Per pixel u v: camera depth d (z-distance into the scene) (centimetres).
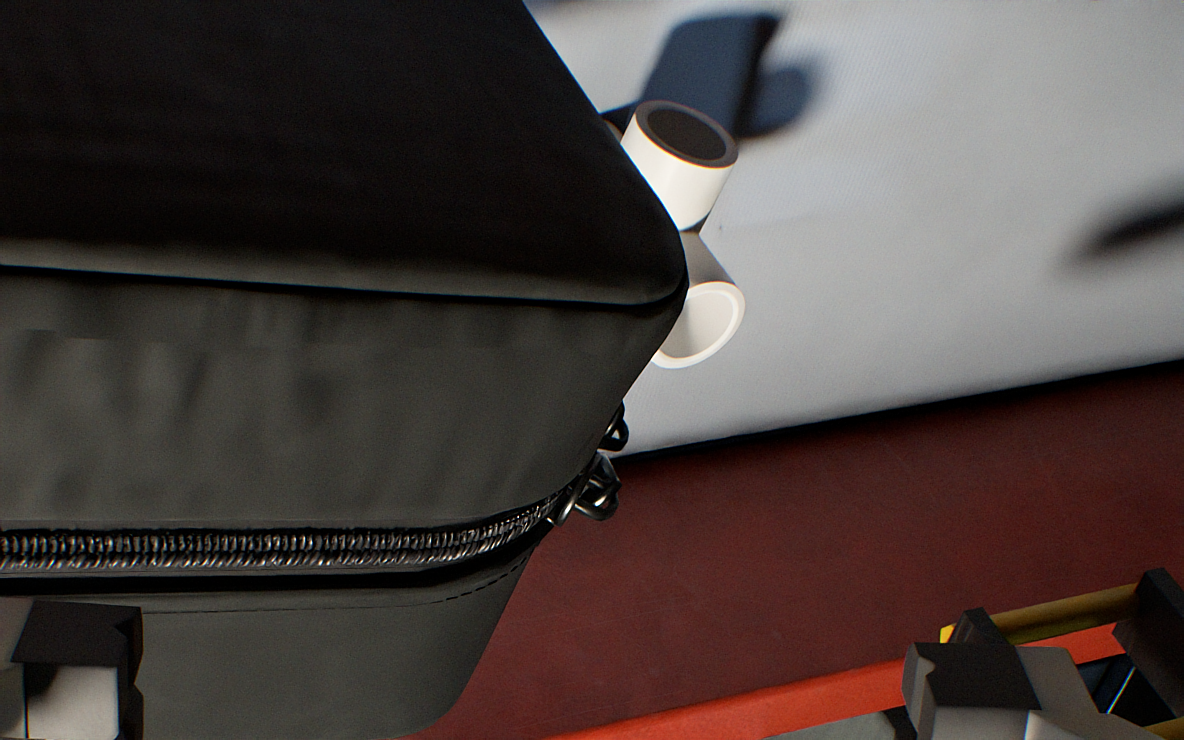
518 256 39.2
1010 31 68.3
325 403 38.0
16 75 35.7
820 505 75.9
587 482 44.0
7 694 22.5
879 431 78.9
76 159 35.4
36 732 22.9
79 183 35.1
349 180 38.0
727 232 69.3
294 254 36.7
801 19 64.5
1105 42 70.4
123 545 38.3
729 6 63.0
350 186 38.0
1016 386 80.9
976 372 79.4
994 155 71.9
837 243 71.7
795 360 74.8
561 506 45.0
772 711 70.8
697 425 75.0
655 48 63.0
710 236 69.1
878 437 78.7
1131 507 79.1
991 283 76.3
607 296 40.2
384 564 41.2
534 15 60.4
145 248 35.3
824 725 95.9
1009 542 76.7
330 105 38.9
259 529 39.4
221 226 36.1
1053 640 75.0
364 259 37.4
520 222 39.6
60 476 36.4
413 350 38.3
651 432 74.3
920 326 76.3
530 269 39.2
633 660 69.7
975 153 71.5
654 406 73.5
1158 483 80.2
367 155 38.6
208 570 39.3
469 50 42.1
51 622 23.4
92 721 22.9
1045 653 24.0
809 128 67.6
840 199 70.3
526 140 40.9
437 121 40.0
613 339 40.4
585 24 61.3
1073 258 77.2
